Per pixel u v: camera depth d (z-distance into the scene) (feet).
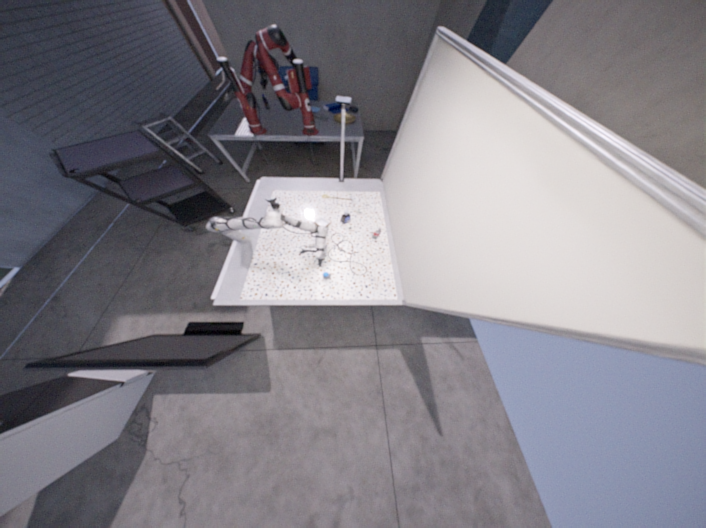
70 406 3.045
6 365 4.459
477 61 1.520
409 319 5.292
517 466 3.774
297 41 7.221
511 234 1.256
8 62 5.703
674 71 2.042
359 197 4.666
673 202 0.621
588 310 0.865
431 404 4.274
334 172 8.925
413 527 3.328
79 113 7.265
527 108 1.159
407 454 3.824
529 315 1.131
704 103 1.882
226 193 7.922
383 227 4.152
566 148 0.957
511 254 1.254
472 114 1.641
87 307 5.231
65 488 3.461
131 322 5.049
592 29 2.674
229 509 3.381
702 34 1.883
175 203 6.734
